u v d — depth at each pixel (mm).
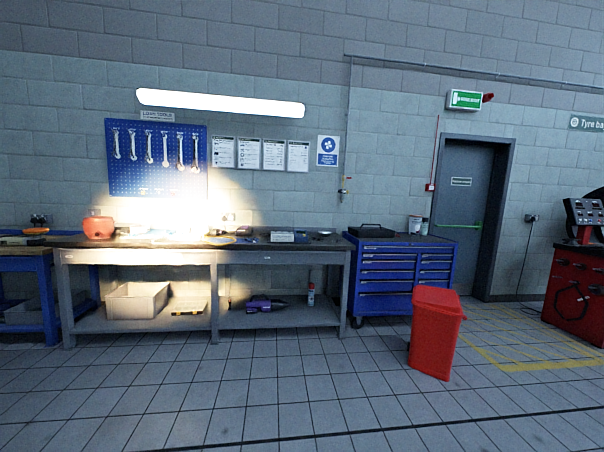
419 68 2268
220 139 2128
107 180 2065
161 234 1927
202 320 1879
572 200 2212
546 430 1233
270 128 2175
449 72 2311
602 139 2649
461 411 1325
